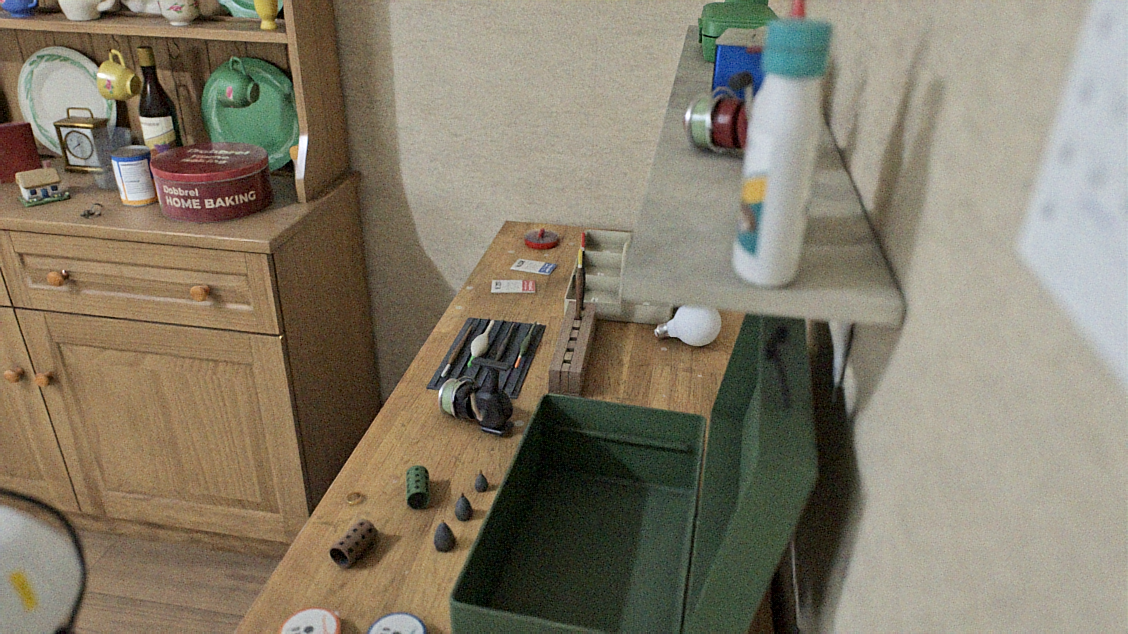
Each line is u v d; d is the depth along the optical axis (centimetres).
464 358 135.5
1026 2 39.1
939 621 42.5
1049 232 32.8
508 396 116.0
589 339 134.4
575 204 194.0
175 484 194.0
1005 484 36.0
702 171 78.0
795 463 59.6
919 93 56.8
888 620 51.7
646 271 57.4
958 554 40.8
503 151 190.9
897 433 53.9
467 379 129.8
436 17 179.4
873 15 75.7
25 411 191.1
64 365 183.0
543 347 139.8
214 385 177.8
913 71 59.0
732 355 96.0
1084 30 31.6
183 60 190.3
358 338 209.0
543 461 108.8
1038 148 36.0
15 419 193.6
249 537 201.5
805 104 50.2
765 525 61.9
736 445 95.3
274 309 165.7
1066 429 30.9
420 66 185.0
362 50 185.5
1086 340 30.1
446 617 88.1
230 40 168.8
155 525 205.3
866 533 59.4
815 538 78.6
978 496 38.9
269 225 164.9
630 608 89.1
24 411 191.1
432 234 204.1
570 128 185.7
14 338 181.2
